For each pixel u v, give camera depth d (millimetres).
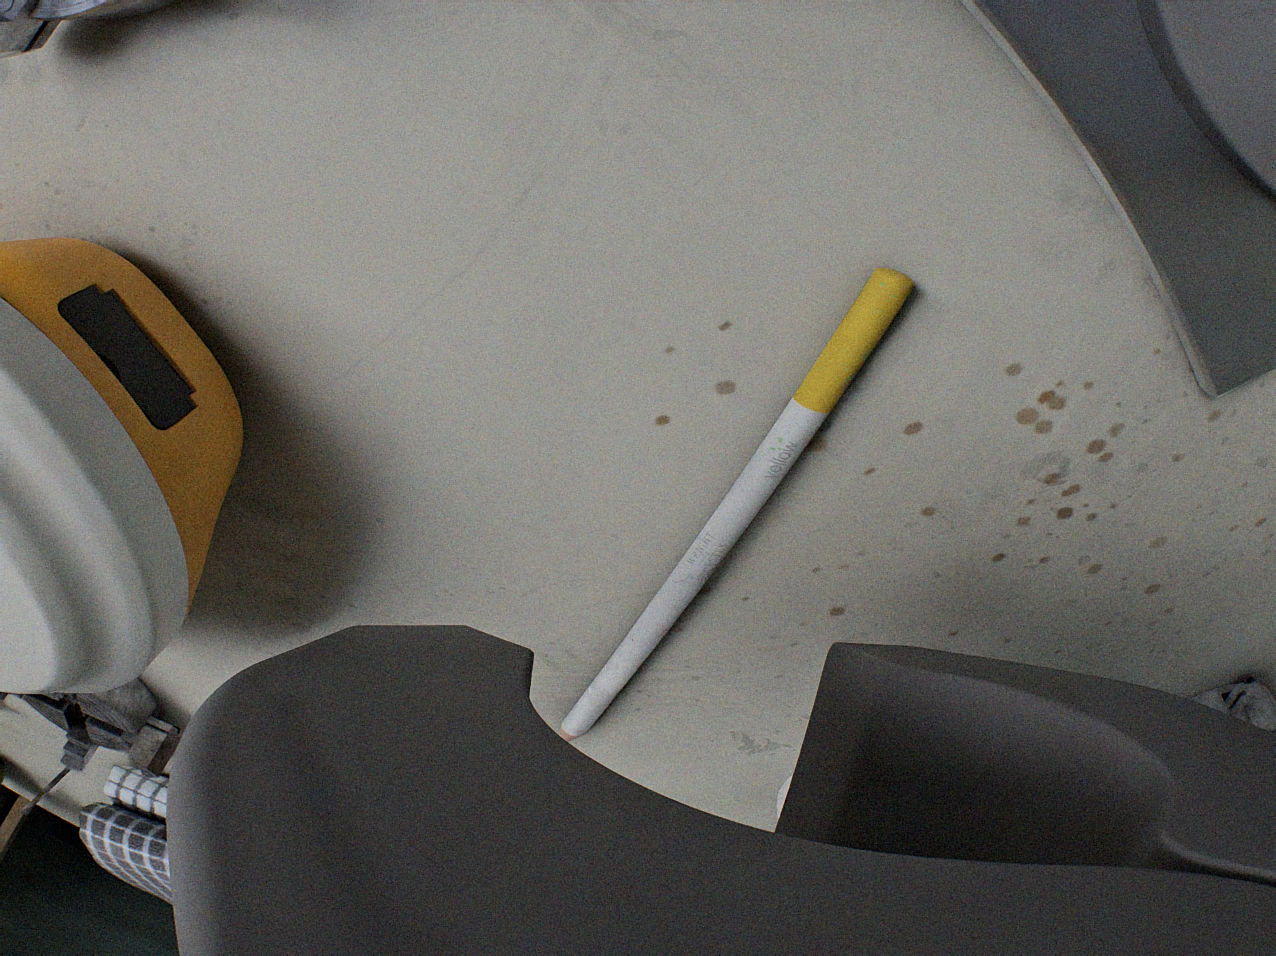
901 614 209
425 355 172
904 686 83
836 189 141
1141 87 110
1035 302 151
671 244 152
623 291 159
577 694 242
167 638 164
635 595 212
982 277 149
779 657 223
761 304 158
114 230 156
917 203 141
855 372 158
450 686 61
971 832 68
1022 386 163
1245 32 83
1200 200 122
